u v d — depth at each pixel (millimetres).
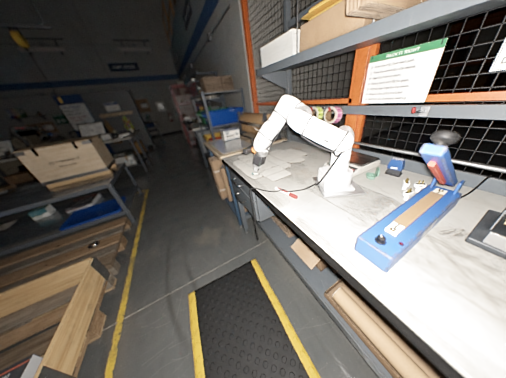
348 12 443
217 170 1963
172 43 6265
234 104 2815
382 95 809
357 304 827
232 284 1288
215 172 1960
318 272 1071
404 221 456
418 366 631
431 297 356
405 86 723
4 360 927
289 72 1321
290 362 882
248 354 928
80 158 1966
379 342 700
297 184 847
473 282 372
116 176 2133
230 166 1182
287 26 1176
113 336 1084
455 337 299
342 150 584
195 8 2937
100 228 1908
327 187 736
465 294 354
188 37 3984
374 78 815
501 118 541
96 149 2040
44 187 2012
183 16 3756
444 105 642
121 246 1733
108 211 2084
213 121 2333
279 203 720
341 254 470
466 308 333
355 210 625
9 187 3097
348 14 455
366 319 764
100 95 4850
